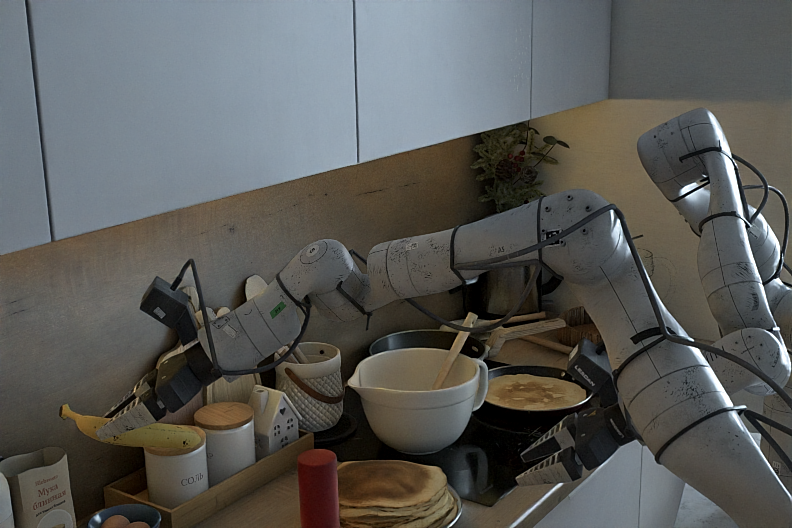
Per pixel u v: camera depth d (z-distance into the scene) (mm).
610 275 1132
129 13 1275
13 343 1554
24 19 1156
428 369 2036
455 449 1934
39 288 1579
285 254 2044
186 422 1816
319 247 1246
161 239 1770
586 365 1299
